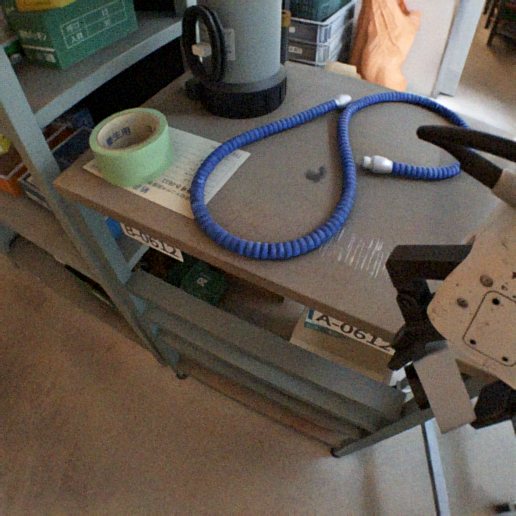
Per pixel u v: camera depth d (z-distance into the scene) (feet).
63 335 3.931
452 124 1.678
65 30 1.531
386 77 5.947
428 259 0.505
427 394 0.658
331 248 1.200
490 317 0.414
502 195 0.364
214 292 2.719
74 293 3.908
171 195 1.348
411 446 3.147
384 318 1.044
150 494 2.928
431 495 2.836
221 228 1.192
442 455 3.060
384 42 5.674
